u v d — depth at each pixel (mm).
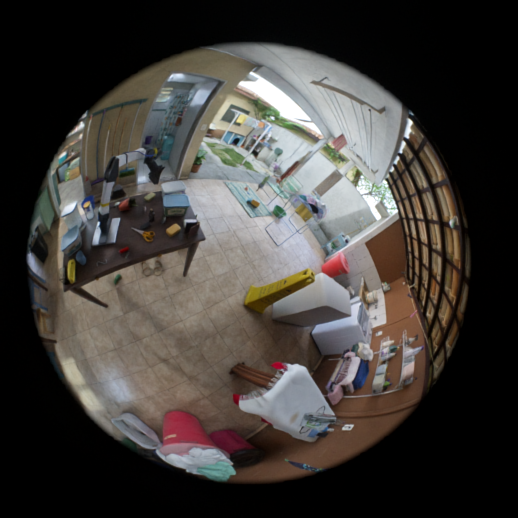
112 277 940
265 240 2466
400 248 1695
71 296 434
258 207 2866
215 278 1648
